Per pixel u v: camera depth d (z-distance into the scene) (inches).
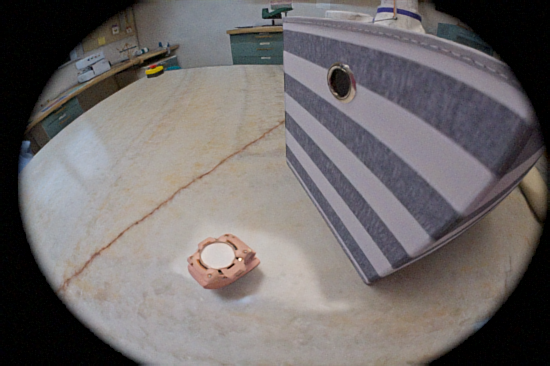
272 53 57.06
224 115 21.23
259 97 24.15
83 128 23.22
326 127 8.34
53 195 13.80
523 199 12.22
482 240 10.27
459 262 9.52
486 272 8.59
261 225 12.17
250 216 12.61
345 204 9.13
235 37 53.78
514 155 2.26
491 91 2.19
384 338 7.08
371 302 8.66
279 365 6.41
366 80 5.03
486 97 2.35
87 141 20.17
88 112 27.98
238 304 8.87
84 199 13.52
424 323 7.28
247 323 8.14
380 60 4.19
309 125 9.80
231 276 7.46
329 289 9.38
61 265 9.04
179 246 11.13
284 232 11.82
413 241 5.57
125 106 26.51
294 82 9.47
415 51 3.17
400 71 3.85
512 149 2.25
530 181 11.31
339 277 9.82
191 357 6.43
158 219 12.41
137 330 7.09
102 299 8.04
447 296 8.15
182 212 12.82
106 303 7.91
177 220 12.39
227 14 61.79
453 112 3.17
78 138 21.17
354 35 4.42
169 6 57.43
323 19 5.05
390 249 6.81
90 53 53.23
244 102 23.28
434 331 6.77
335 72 6.28
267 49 54.94
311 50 6.73
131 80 75.11
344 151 7.76
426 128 3.99
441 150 3.84
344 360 6.43
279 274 10.07
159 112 23.18
